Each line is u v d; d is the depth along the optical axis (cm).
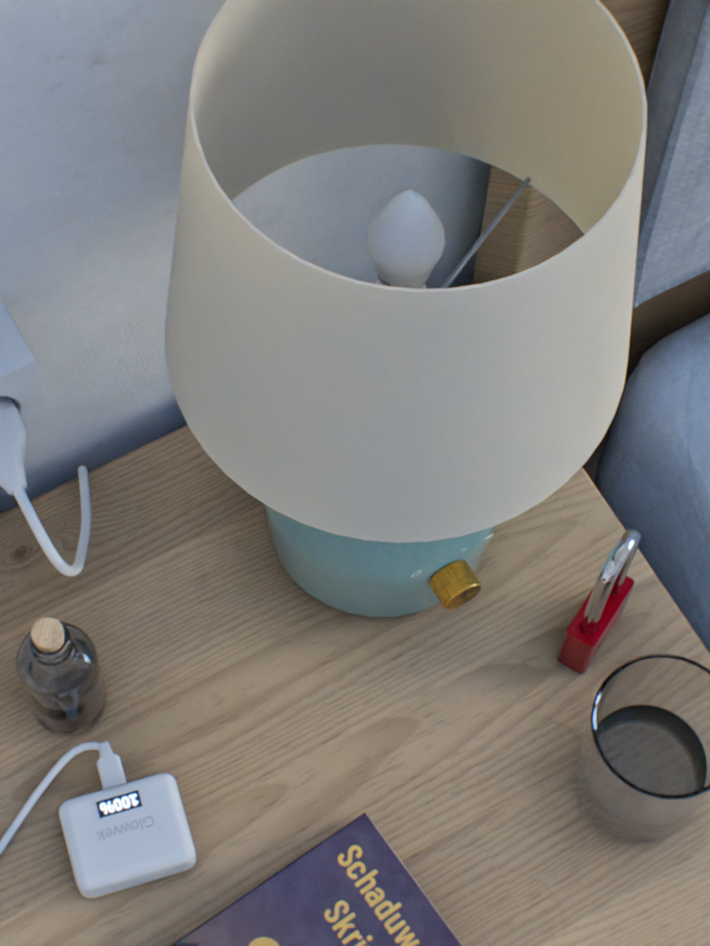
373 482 75.9
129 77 81.0
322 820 95.2
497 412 72.8
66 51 77.5
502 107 83.6
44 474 106.9
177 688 98.1
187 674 98.5
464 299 66.0
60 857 93.9
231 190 86.3
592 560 102.1
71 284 92.1
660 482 115.4
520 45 78.5
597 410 79.2
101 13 76.6
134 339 99.7
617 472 121.2
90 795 93.1
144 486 103.3
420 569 93.2
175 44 80.8
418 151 98.8
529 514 103.3
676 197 96.8
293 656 99.1
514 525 102.9
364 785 96.1
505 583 101.4
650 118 91.5
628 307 77.2
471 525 79.5
